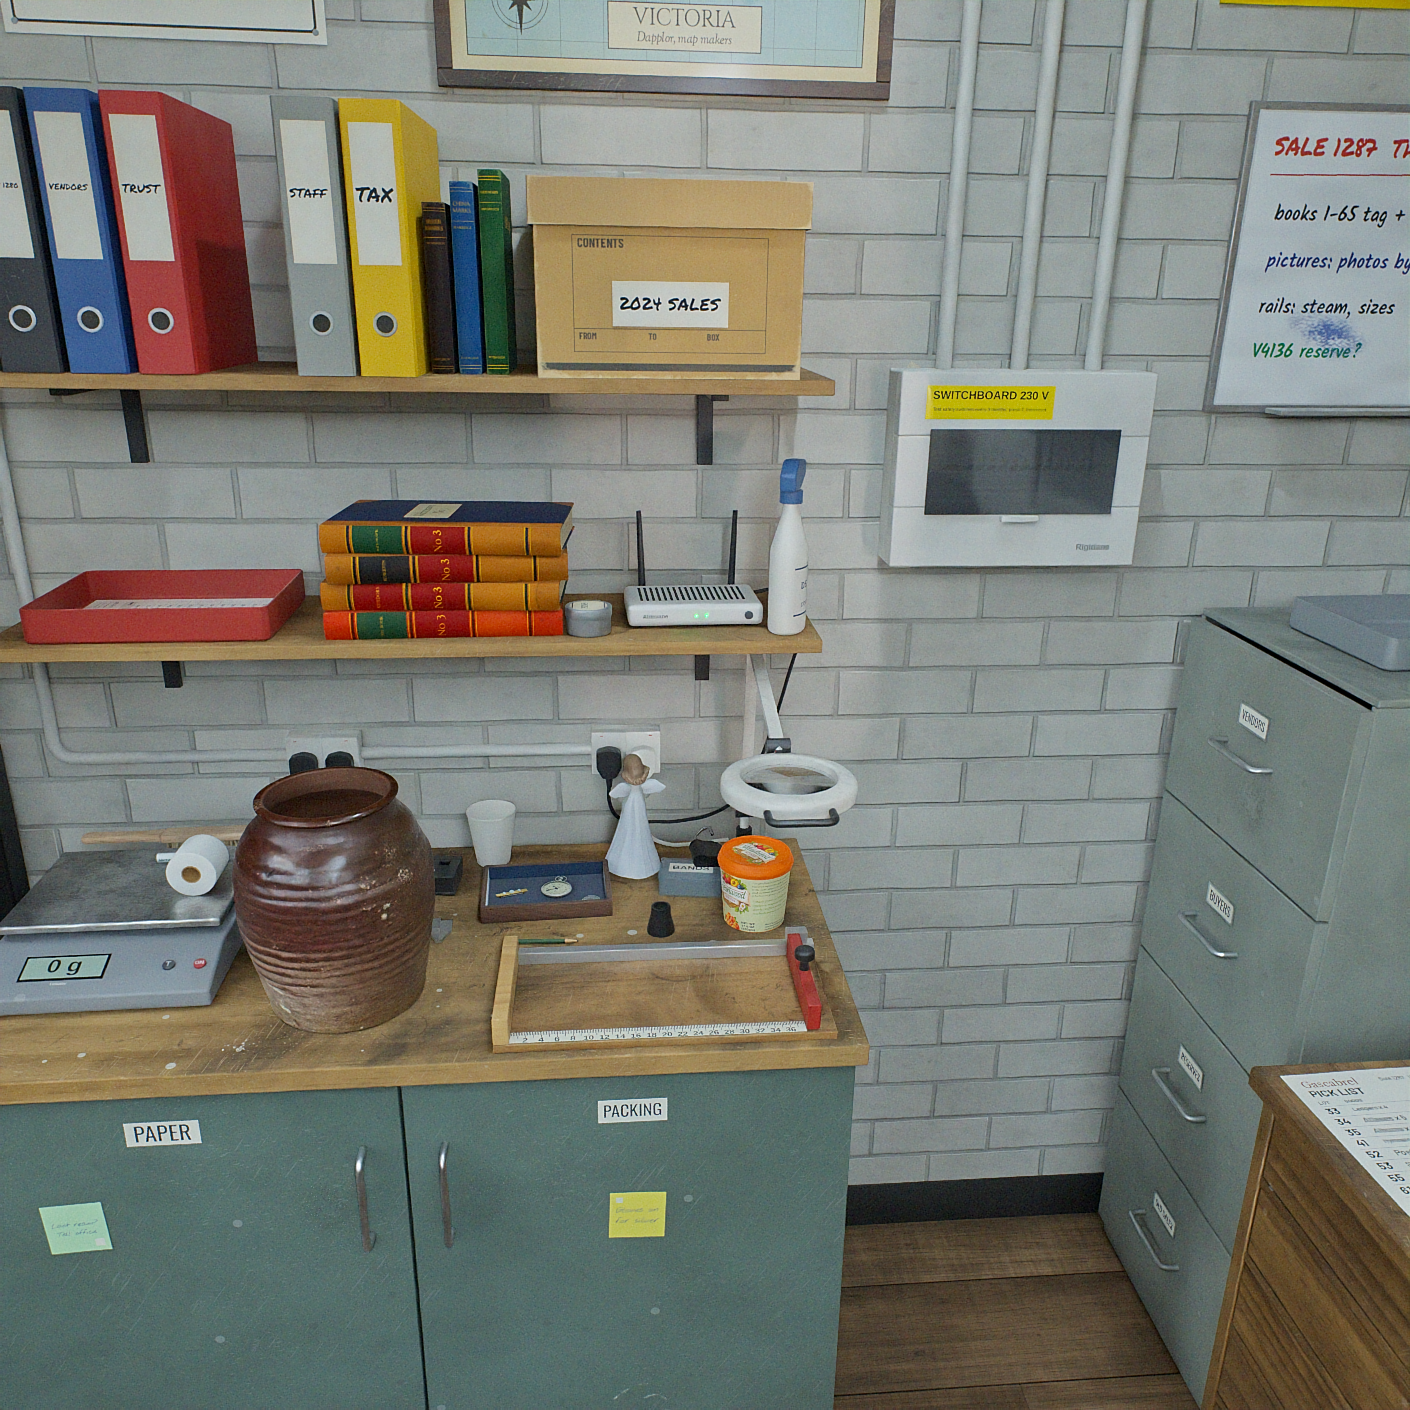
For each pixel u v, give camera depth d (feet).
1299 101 5.735
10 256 4.617
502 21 5.287
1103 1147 7.837
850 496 6.195
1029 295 5.821
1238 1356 5.078
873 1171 7.734
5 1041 4.840
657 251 4.853
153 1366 5.209
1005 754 6.788
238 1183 4.923
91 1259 4.986
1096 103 5.655
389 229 4.702
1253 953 5.851
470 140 5.469
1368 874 5.255
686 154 5.570
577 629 5.436
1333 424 6.297
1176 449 6.267
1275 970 5.660
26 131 4.522
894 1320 7.136
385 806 4.806
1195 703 6.383
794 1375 5.572
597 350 4.965
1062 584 6.467
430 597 5.318
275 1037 4.887
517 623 5.406
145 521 5.919
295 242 4.689
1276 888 5.649
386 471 5.940
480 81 5.351
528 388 4.968
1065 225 5.831
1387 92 5.757
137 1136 4.800
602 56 5.369
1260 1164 4.868
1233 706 5.997
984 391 5.794
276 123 4.544
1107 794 6.937
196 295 4.826
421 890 4.922
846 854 6.918
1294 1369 4.662
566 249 4.817
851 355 5.951
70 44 5.204
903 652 6.519
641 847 6.230
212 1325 5.162
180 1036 4.885
